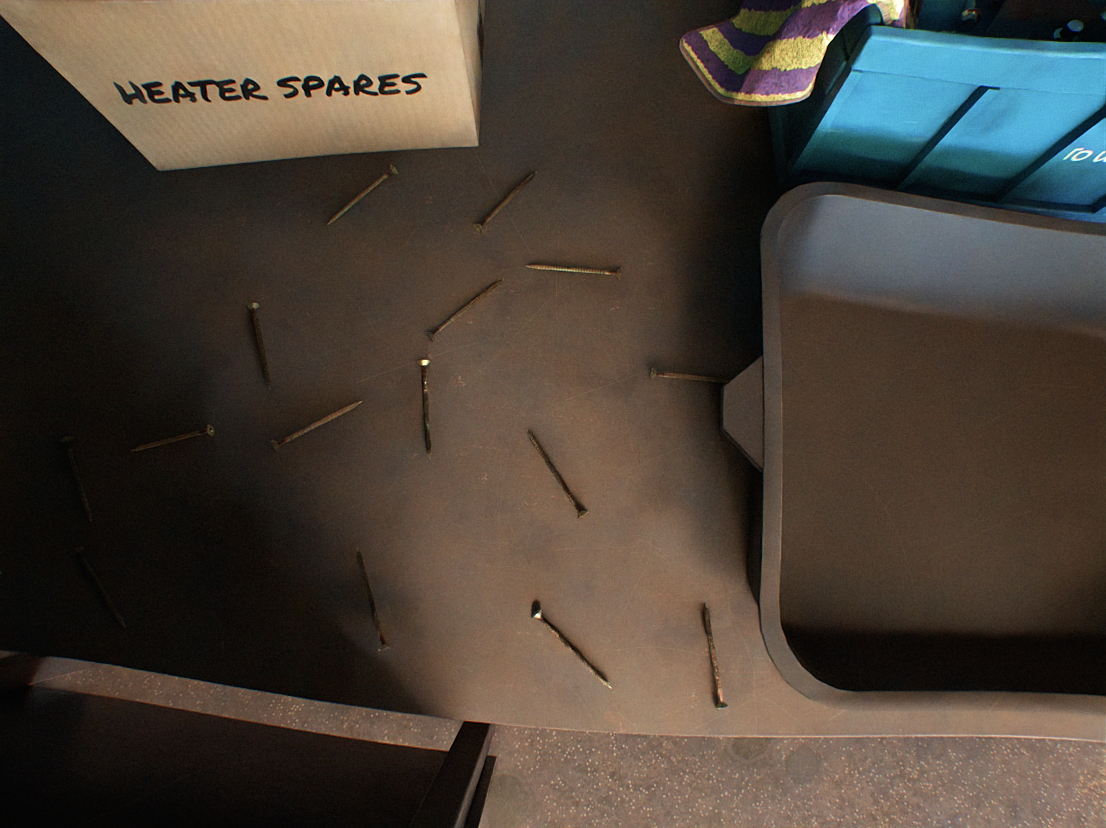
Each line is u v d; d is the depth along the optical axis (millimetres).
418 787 366
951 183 432
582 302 440
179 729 402
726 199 464
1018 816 510
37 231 451
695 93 489
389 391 422
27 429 411
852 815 510
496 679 380
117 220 454
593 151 472
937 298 429
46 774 307
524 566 397
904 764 521
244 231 451
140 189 461
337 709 527
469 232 452
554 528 403
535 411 421
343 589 391
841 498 406
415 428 417
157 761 342
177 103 390
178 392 420
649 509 407
